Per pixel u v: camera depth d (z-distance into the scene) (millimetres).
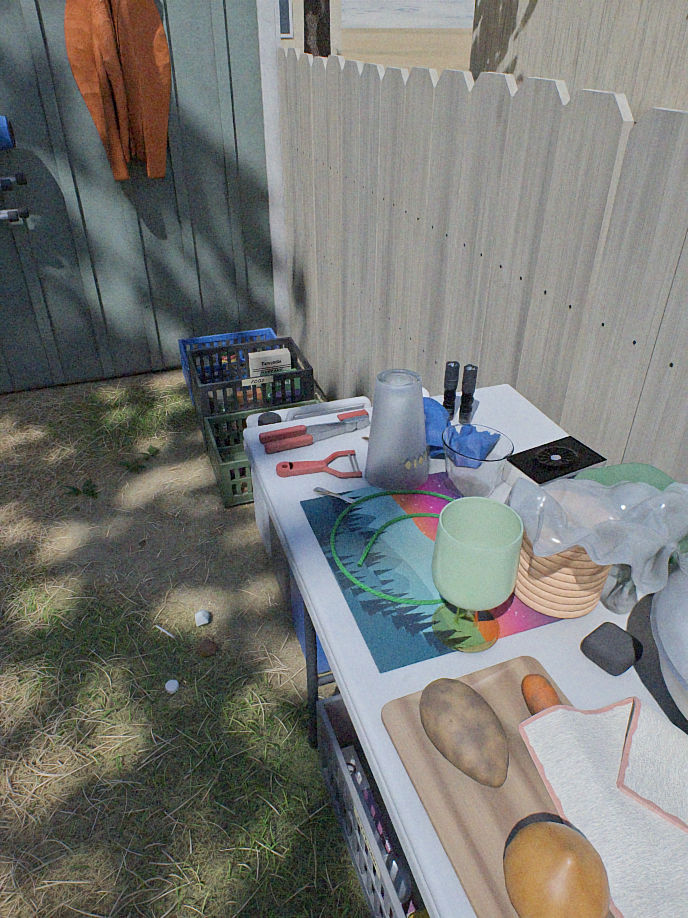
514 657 657
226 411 2258
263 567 1842
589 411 1060
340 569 757
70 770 1341
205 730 1417
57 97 2233
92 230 2486
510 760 557
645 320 909
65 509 2061
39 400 2653
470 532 666
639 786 531
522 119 1084
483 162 1220
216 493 2129
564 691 624
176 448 2349
